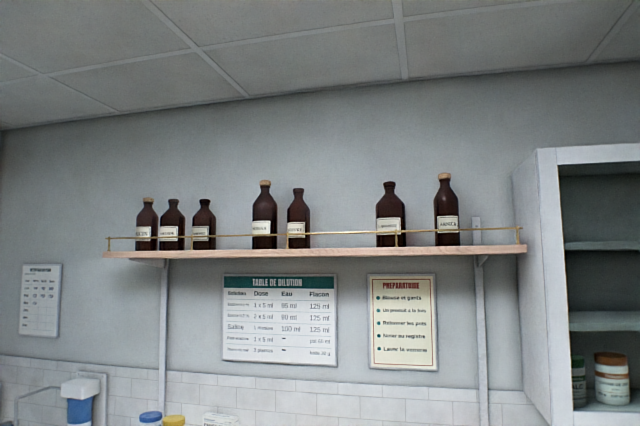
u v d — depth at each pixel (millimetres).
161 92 1556
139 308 1637
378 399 1365
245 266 1548
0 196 1892
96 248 1721
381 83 1496
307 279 1474
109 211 1727
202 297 1576
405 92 1479
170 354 1581
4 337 1790
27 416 1698
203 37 1177
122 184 1726
